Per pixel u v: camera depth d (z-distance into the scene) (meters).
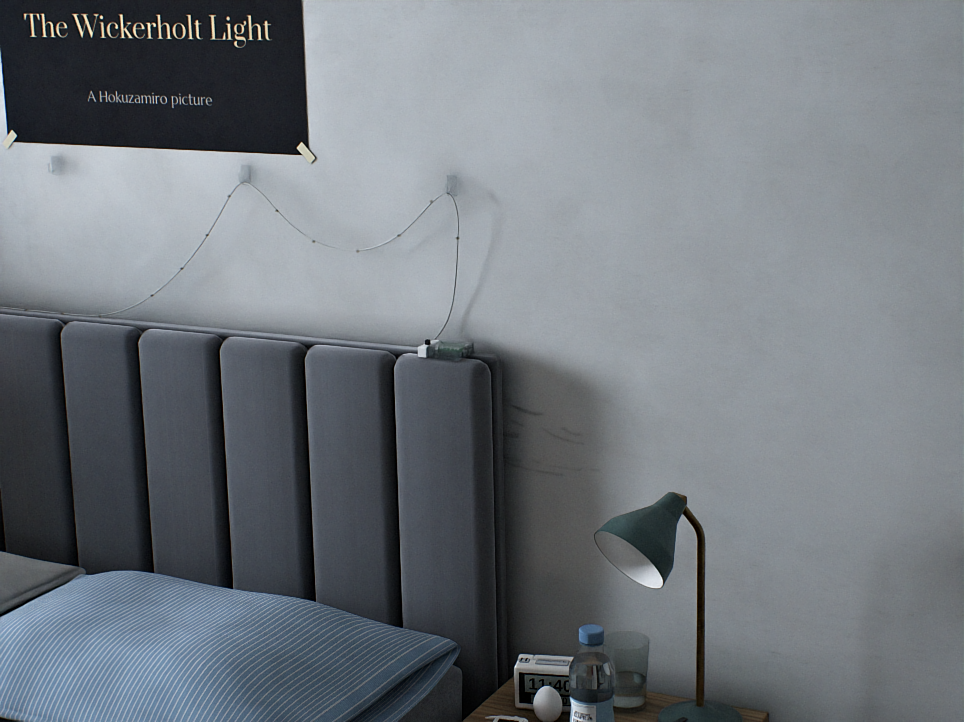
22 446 3.233
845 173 2.578
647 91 2.678
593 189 2.750
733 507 2.768
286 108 2.947
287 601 2.811
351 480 2.948
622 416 2.814
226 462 3.058
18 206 3.230
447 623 2.931
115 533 3.186
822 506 2.706
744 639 2.810
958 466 2.604
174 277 3.119
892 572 2.682
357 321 2.982
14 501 3.271
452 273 2.886
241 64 2.965
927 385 2.597
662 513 2.595
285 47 2.922
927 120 2.512
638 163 2.709
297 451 2.984
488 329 2.881
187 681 2.580
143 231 3.126
